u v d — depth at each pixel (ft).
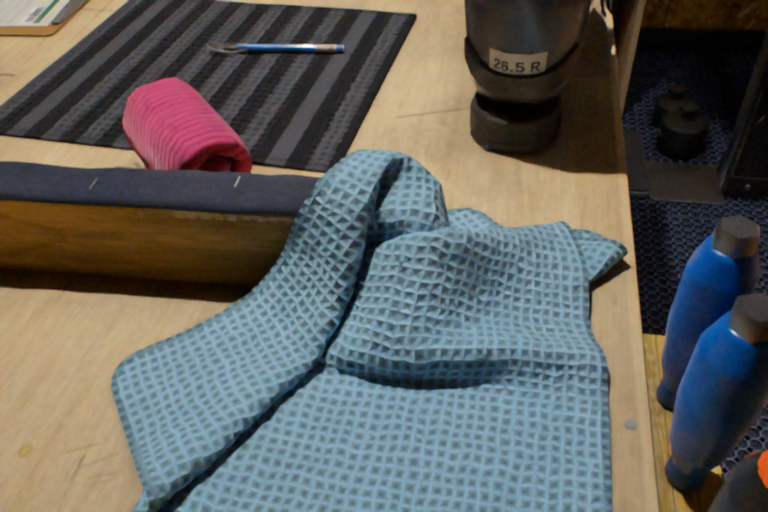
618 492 1.118
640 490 1.119
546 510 1.092
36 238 1.485
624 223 1.584
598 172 1.725
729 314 0.913
